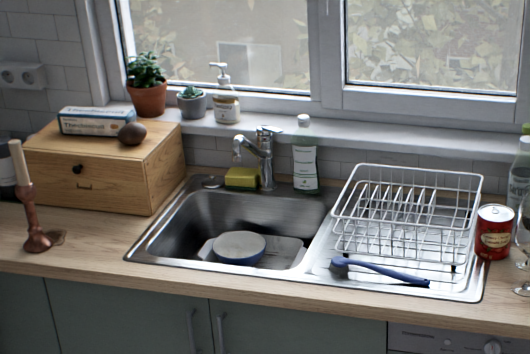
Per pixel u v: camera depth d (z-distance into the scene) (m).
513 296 2.104
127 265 2.243
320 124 2.554
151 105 2.581
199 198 2.574
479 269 2.199
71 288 2.327
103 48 2.637
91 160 2.388
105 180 2.413
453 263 2.186
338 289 2.140
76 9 2.540
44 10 2.554
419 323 2.074
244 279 2.182
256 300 2.152
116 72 2.670
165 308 2.288
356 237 2.212
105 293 2.308
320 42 2.446
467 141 2.444
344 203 2.502
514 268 2.205
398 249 2.296
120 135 2.398
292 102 2.587
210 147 2.669
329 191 2.552
